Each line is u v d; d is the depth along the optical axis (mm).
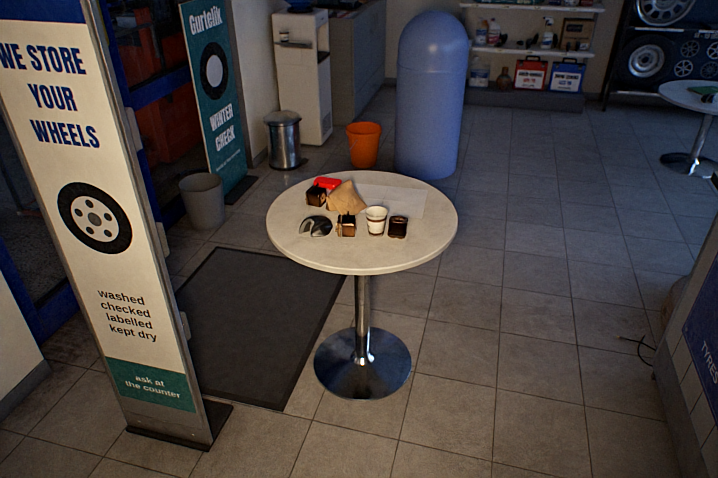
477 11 4798
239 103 3486
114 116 1162
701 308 1688
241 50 3328
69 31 1073
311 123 3965
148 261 1392
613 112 4698
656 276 2660
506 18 4765
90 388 2068
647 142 4117
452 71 3187
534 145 4080
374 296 2538
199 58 2868
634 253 2833
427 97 3265
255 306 2473
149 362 1649
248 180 3553
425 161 3508
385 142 4146
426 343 2267
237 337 2298
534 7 4368
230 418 1945
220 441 1862
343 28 3983
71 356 2214
